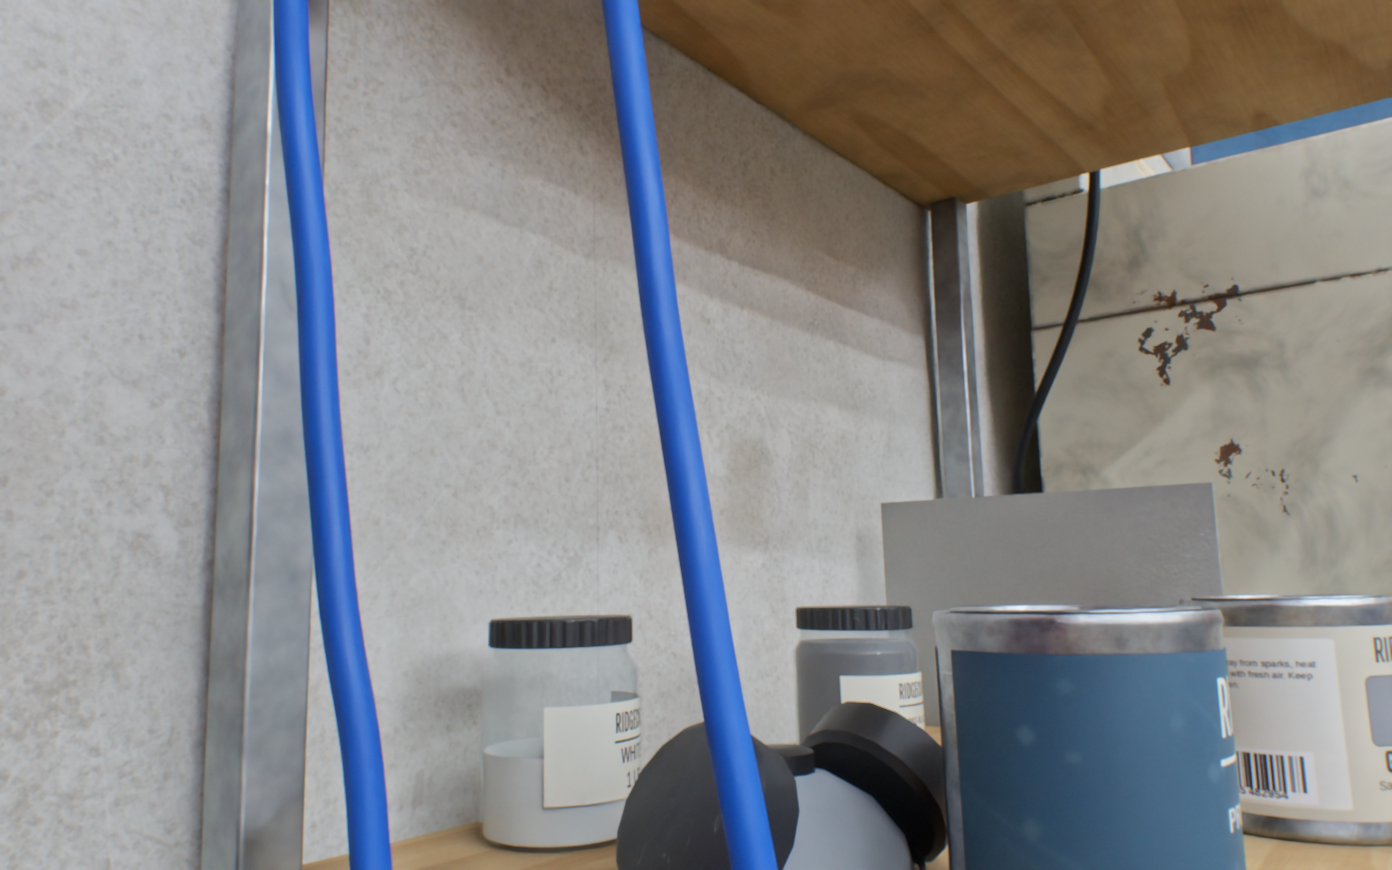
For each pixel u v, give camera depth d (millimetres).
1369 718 538
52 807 469
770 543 958
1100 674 372
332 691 328
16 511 470
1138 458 1284
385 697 613
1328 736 538
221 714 502
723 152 965
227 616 508
